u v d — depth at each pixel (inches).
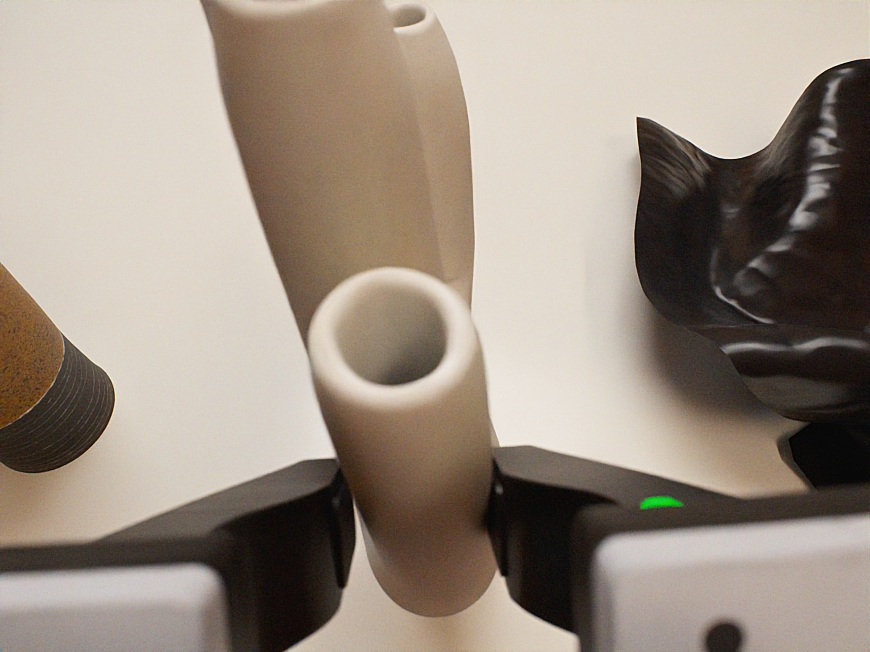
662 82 16.50
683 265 12.03
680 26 17.97
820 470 10.11
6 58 19.46
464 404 2.47
